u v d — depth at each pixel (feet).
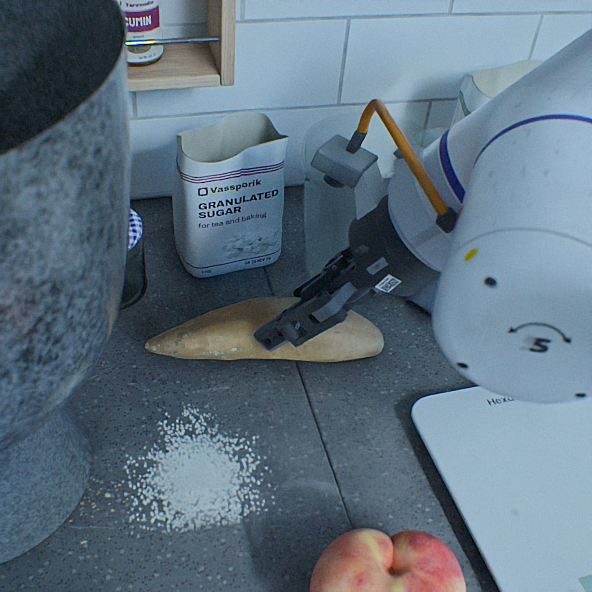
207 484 1.999
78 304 1.271
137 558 1.845
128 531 1.893
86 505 1.934
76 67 1.536
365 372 2.308
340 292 1.940
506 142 1.436
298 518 1.952
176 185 2.352
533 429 2.126
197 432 2.111
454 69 2.733
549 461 2.054
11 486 1.737
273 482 2.021
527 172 1.306
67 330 1.280
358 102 2.742
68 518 1.905
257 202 2.384
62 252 1.157
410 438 2.150
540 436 2.110
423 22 2.572
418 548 1.628
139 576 1.813
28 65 1.615
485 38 2.669
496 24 2.639
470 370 1.291
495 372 1.278
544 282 1.136
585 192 1.241
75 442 1.943
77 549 1.849
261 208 2.406
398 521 1.965
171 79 2.245
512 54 2.741
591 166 1.303
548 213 1.196
